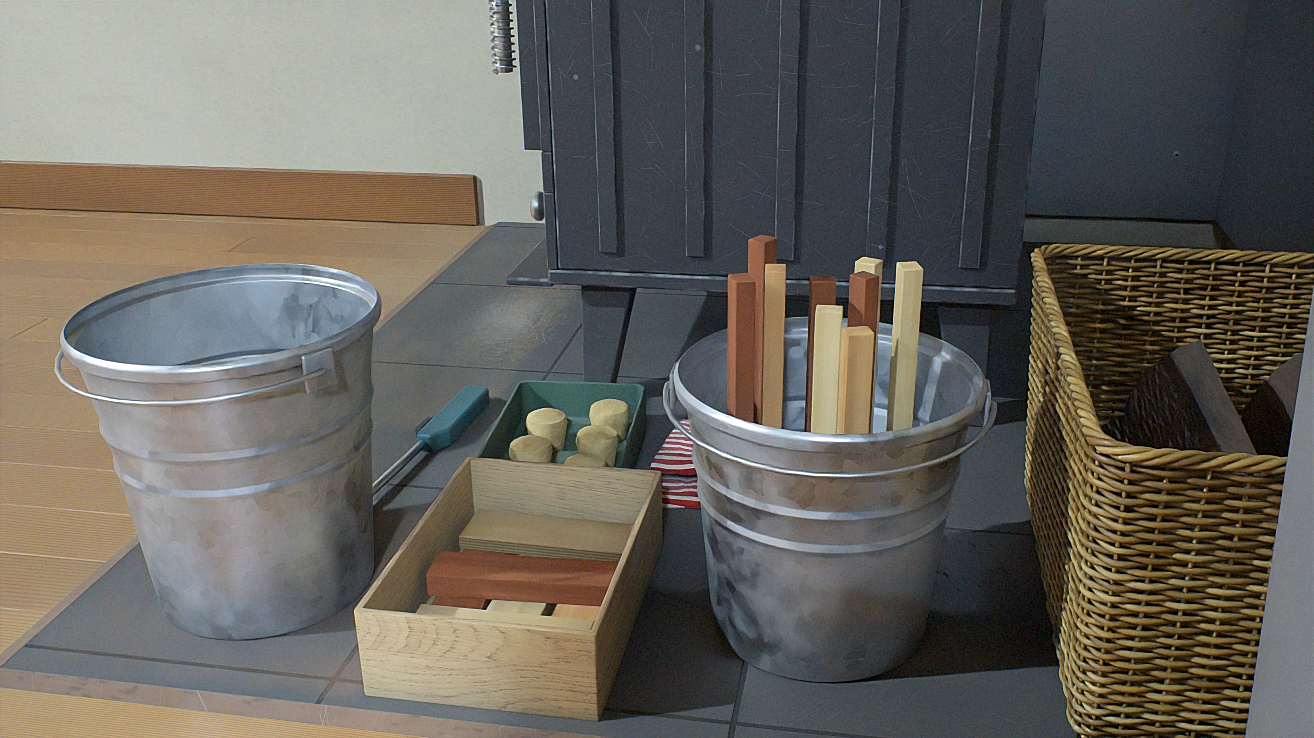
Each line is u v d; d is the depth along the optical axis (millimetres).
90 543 1143
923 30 1148
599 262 1299
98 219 2204
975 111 1163
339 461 956
